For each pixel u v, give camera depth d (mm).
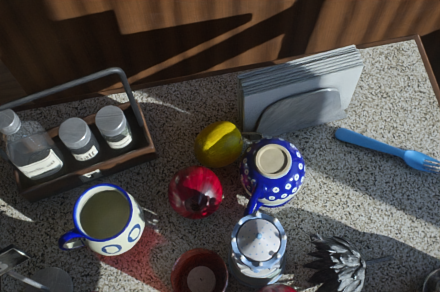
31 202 822
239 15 1077
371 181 812
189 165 836
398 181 810
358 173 817
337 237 744
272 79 740
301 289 760
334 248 693
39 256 796
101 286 775
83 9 989
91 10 995
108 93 891
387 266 765
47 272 781
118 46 1108
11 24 995
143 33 1081
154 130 861
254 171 739
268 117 796
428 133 835
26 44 1055
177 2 1012
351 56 745
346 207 799
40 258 795
